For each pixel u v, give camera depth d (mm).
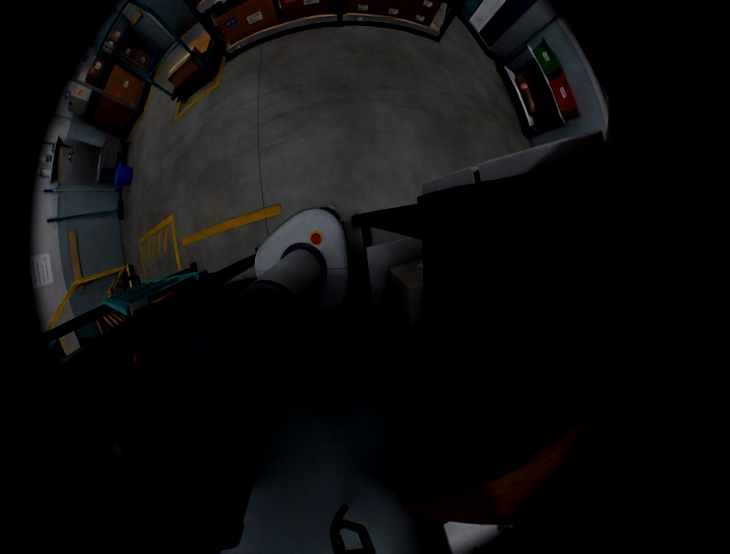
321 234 585
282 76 718
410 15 436
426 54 660
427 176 812
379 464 196
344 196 829
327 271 603
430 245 224
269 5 320
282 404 114
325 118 772
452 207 106
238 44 545
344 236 600
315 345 888
